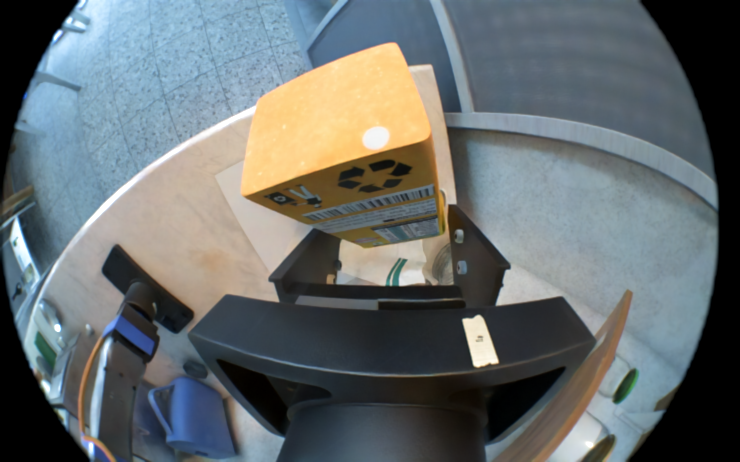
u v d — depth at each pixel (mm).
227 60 773
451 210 118
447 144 427
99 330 192
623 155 150
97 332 188
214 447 208
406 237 125
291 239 342
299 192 57
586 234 300
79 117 376
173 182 234
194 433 204
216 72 774
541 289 435
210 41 681
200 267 289
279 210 68
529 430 174
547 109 252
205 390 335
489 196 532
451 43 330
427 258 515
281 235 334
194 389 308
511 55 250
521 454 112
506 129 346
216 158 255
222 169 264
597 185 245
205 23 614
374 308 55
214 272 303
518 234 489
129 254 220
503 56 264
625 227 203
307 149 50
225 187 271
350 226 93
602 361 117
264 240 323
